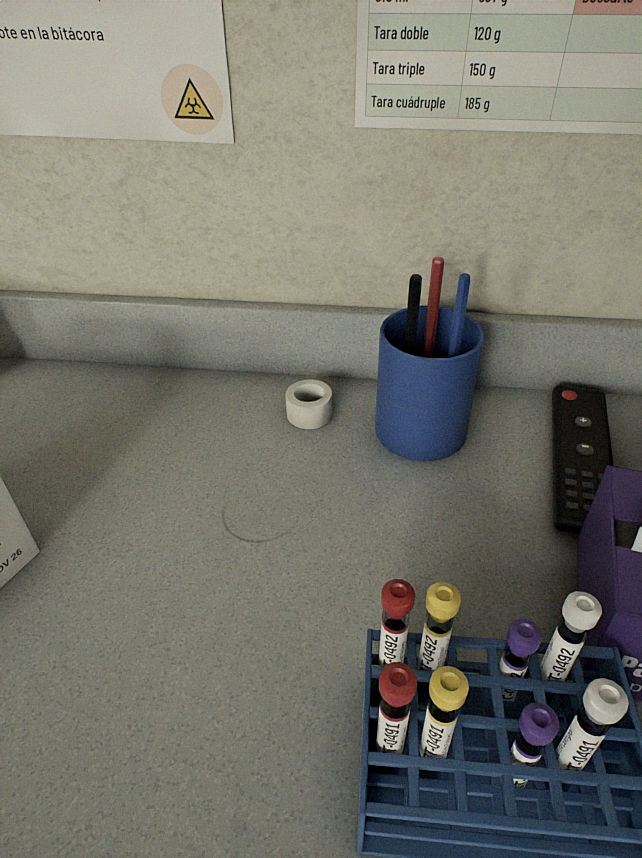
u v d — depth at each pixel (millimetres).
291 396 528
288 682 358
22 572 422
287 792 314
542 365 553
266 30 425
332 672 362
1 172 519
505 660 298
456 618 388
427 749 273
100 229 542
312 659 369
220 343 584
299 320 556
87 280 579
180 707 348
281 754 328
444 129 450
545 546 430
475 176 471
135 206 523
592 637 340
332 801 310
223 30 427
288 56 434
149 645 378
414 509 459
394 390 467
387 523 449
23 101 476
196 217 523
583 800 279
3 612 398
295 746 331
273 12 418
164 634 384
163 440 525
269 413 550
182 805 310
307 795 312
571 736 258
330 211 504
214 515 459
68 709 349
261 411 553
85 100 470
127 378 596
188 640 380
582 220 482
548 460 497
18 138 498
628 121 431
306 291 555
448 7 401
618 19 394
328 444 517
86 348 610
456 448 503
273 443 519
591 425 504
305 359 584
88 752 331
